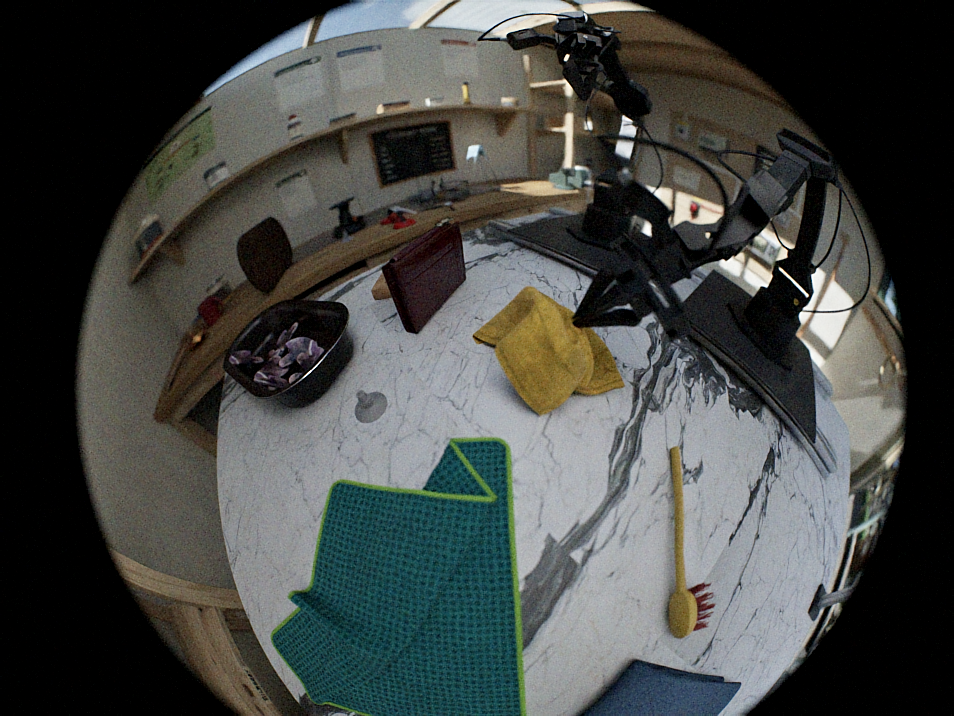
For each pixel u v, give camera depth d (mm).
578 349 242
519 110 766
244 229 598
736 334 317
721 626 112
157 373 366
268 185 545
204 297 613
